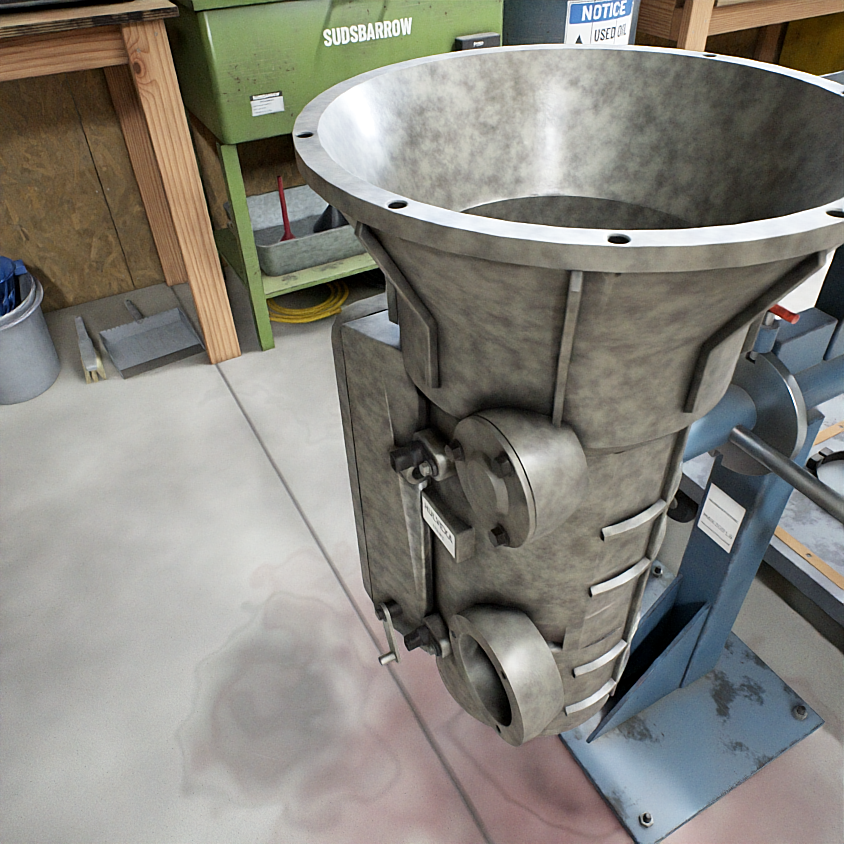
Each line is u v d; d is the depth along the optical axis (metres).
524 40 2.026
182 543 1.532
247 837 1.080
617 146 0.643
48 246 2.185
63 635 1.363
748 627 1.339
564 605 0.665
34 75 1.490
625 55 0.626
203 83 1.682
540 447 0.468
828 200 0.474
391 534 0.766
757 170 0.564
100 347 2.131
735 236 0.341
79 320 2.110
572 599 0.659
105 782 1.148
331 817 1.099
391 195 0.389
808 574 1.193
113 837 1.085
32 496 1.653
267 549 1.514
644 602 1.372
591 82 0.638
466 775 1.143
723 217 0.586
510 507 0.486
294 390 1.943
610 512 0.590
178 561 1.495
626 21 2.064
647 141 0.632
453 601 0.741
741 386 0.814
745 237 0.340
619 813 1.081
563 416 0.489
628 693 1.135
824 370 0.841
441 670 0.876
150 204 2.226
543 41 2.016
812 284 2.314
